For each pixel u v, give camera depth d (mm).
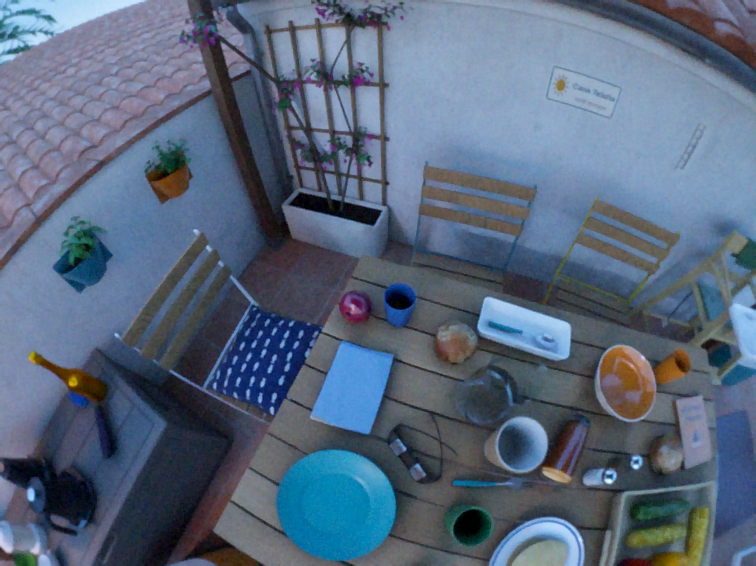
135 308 1039
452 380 575
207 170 1270
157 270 1128
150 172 969
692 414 375
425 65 1000
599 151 917
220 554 615
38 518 319
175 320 724
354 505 399
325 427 524
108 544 392
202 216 1324
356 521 378
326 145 1505
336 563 334
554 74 805
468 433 495
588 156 957
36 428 542
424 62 992
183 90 1959
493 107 1014
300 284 1667
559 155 1022
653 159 800
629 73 651
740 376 731
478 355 607
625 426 429
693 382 436
